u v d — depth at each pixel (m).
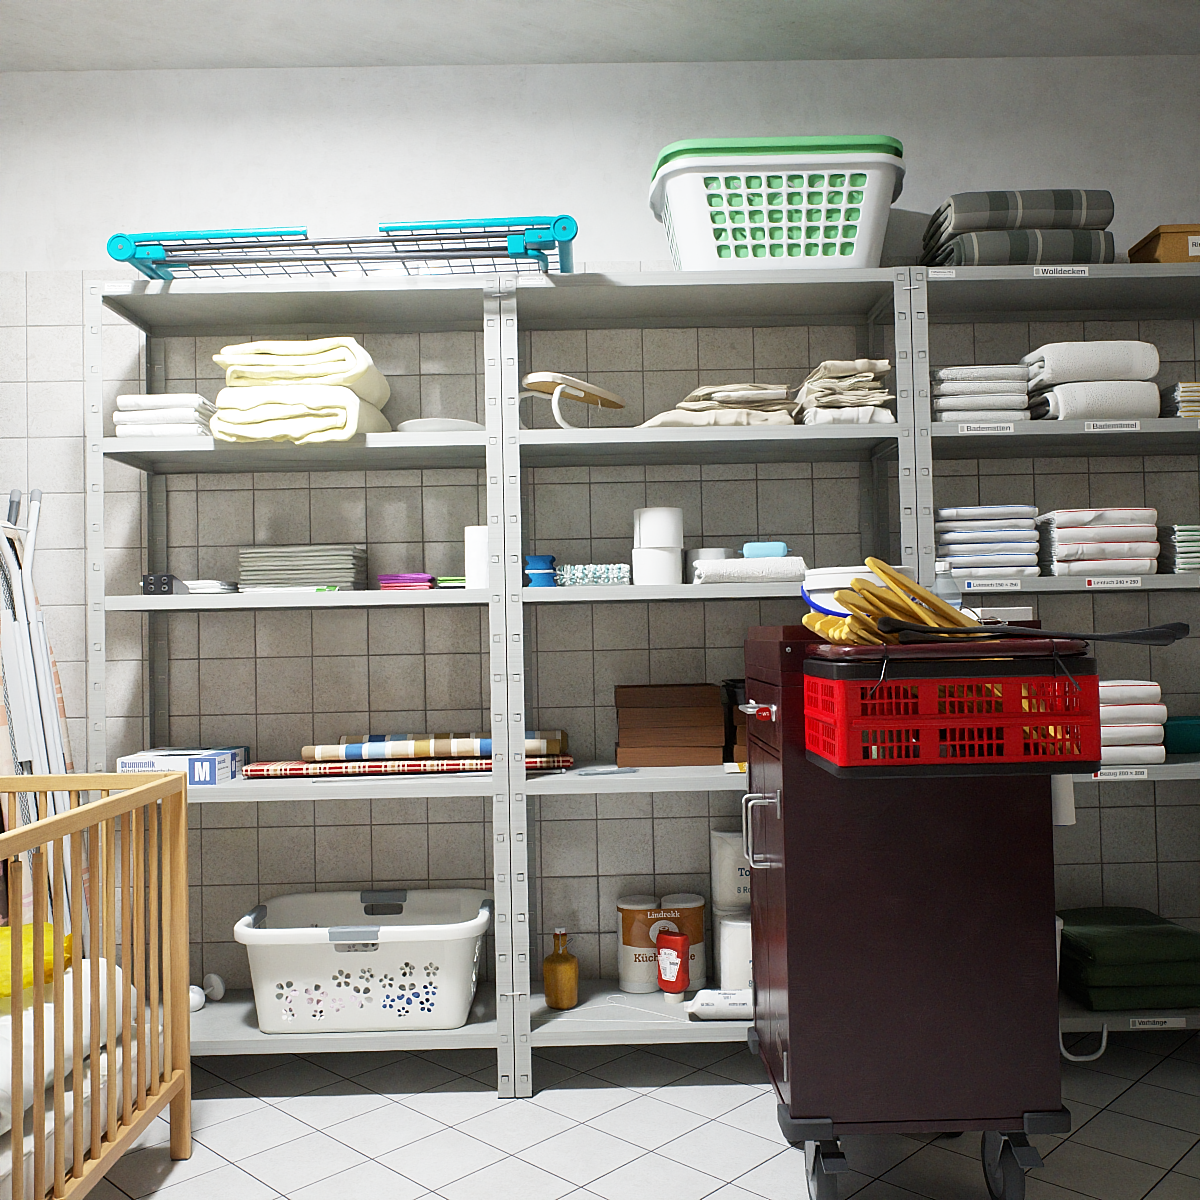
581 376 3.092
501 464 2.671
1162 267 2.708
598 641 3.073
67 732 3.015
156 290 2.673
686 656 3.075
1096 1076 2.689
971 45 3.070
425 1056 2.908
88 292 2.669
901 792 1.996
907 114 3.131
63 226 3.091
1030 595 3.092
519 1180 2.238
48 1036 1.961
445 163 3.110
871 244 2.735
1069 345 2.737
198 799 2.642
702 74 3.127
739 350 3.100
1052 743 1.731
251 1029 2.698
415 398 3.084
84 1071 2.099
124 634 3.055
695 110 3.124
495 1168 2.290
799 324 3.085
